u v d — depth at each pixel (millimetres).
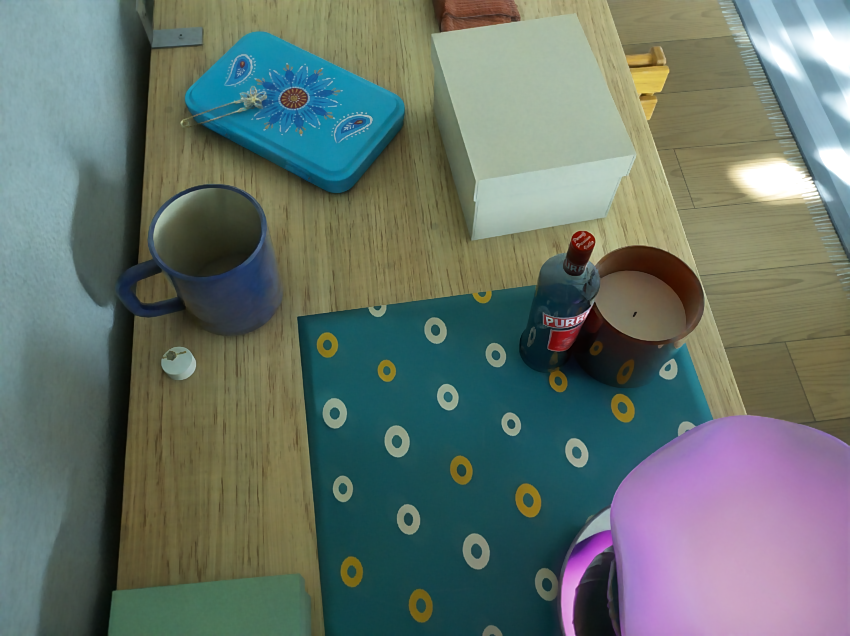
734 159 1825
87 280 550
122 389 600
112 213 620
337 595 498
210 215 565
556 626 491
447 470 538
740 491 372
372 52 731
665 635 335
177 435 548
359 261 620
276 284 571
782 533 371
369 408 560
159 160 665
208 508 524
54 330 485
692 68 1964
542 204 605
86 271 550
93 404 537
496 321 595
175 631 417
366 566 507
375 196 651
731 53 1991
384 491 531
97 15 636
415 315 597
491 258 623
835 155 1827
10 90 459
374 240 629
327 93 671
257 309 562
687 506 367
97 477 531
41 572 435
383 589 500
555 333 514
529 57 612
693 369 578
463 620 492
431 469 538
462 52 614
